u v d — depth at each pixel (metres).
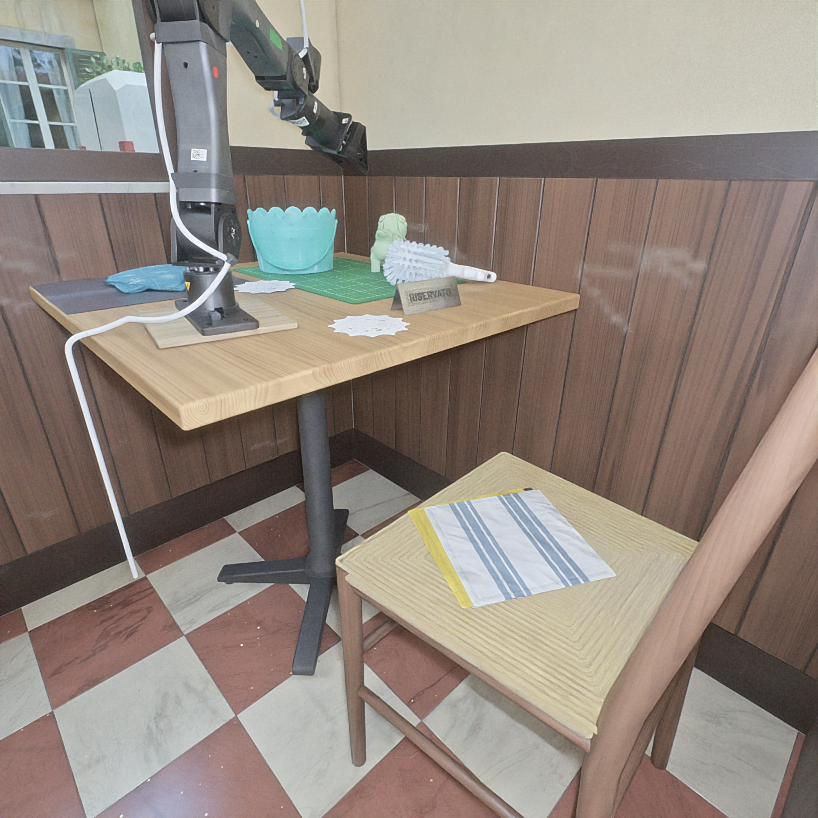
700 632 0.371
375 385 1.580
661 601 0.616
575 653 0.549
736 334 0.813
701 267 0.820
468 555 0.683
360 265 1.187
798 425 0.283
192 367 0.553
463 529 0.733
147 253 1.118
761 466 0.303
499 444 1.266
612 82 0.836
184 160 0.641
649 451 0.980
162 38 0.592
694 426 0.904
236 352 0.601
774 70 0.686
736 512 0.321
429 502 0.803
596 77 0.851
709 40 0.727
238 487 1.491
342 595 0.684
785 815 0.766
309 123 0.927
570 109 0.898
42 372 1.052
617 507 0.794
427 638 0.600
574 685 0.513
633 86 0.815
